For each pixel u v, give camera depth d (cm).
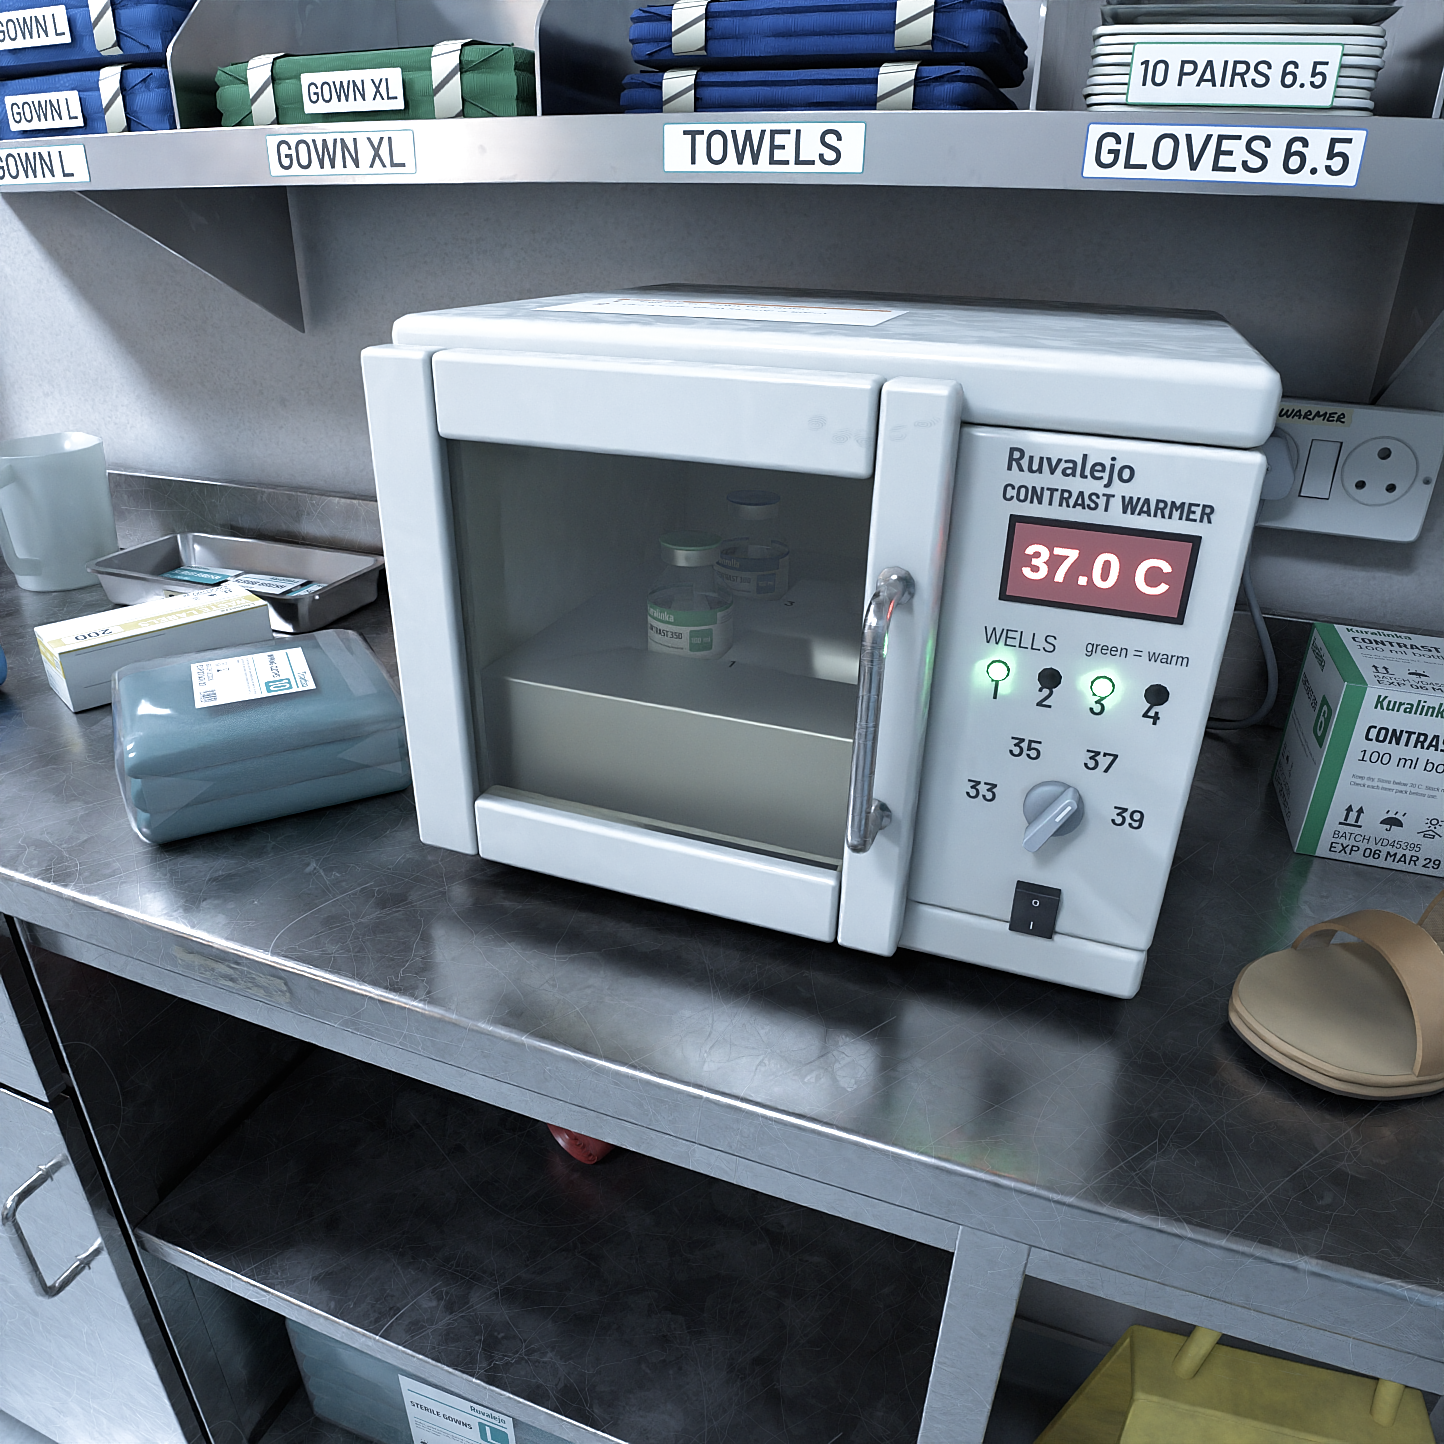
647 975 51.4
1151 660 41.2
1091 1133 42.8
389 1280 73.2
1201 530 38.6
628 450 42.9
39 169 68.9
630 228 82.8
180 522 109.5
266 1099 88.2
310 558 101.9
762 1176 48.7
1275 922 56.1
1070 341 41.8
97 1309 79.8
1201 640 40.2
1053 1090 44.9
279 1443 94.4
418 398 45.4
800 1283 73.8
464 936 53.9
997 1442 114.6
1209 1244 38.3
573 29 57.9
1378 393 66.8
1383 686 57.0
